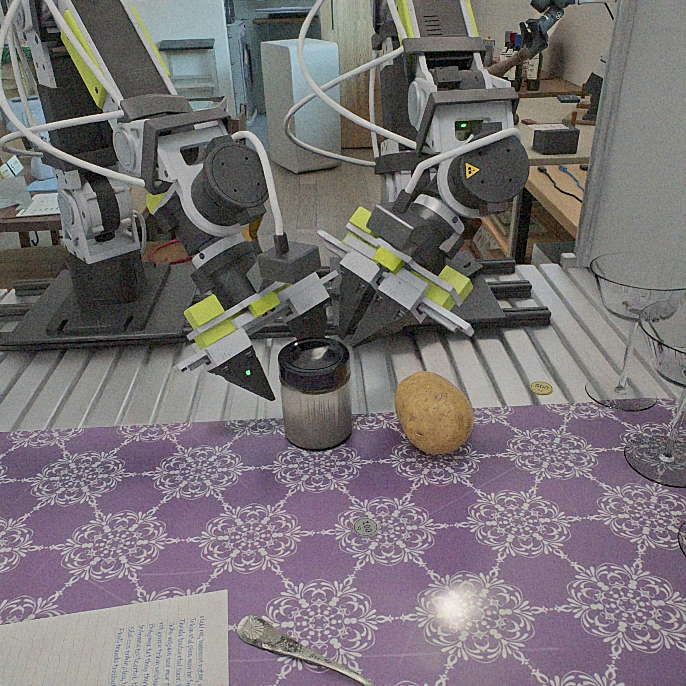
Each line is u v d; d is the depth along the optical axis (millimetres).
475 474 607
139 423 697
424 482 599
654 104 792
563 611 476
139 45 634
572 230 1559
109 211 801
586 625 465
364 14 4819
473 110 580
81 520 571
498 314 832
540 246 2050
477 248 3067
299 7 6122
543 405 698
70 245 849
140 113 586
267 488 599
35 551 541
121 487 606
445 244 616
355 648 455
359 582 504
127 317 836
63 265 2212
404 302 601
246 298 615
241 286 614
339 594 495
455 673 437
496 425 670
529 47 2406
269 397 639
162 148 565
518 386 735
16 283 980
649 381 736
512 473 606
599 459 619
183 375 777
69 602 496
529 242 2289
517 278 987
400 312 604
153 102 597
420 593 493
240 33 5870
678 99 739
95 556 535
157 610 487
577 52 3035
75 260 842
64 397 751
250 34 6421
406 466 619
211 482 608
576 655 445
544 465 614
